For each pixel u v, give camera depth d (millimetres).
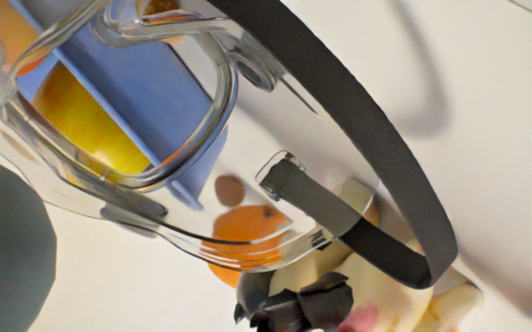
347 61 473
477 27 367
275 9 357
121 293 1147
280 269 615
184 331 1237
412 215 391
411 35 408
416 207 391
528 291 562
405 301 602
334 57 360
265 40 356
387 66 448
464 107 428
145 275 1160
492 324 663
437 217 401
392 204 601
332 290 588
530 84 375
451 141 467
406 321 604
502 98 399
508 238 517
